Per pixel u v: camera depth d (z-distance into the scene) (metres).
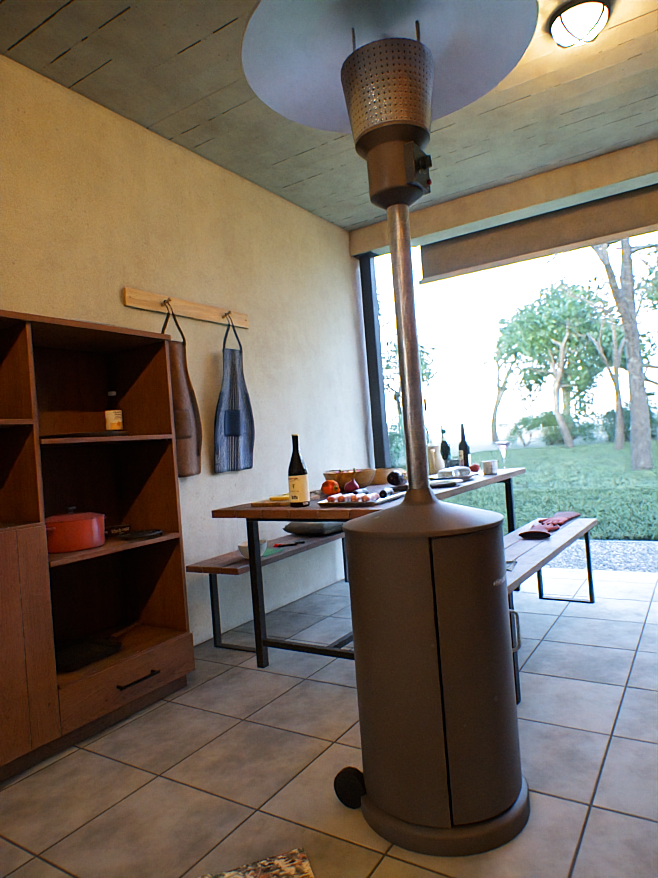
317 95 1.852
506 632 1.512
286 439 3.869
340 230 4.651
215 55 2.520
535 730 1.953
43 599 1.973
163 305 3.016
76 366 2.586
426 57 1.559
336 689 2.399
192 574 3.099
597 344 20.640
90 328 2.197
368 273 4.722
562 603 3.329
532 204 3.977
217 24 2.339
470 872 1.344
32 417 2.006
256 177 3.683
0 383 2.106
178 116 2.952
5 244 2.376
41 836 1.593
